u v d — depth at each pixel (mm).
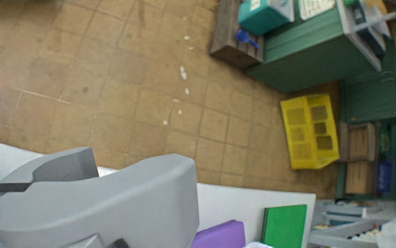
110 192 98
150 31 1384
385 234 437
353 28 992
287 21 1308
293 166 1838
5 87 941
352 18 1090
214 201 435
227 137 1560
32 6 1030
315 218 1272
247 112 1679
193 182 151
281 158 1804
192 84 1481
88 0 1202
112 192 98
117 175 114
